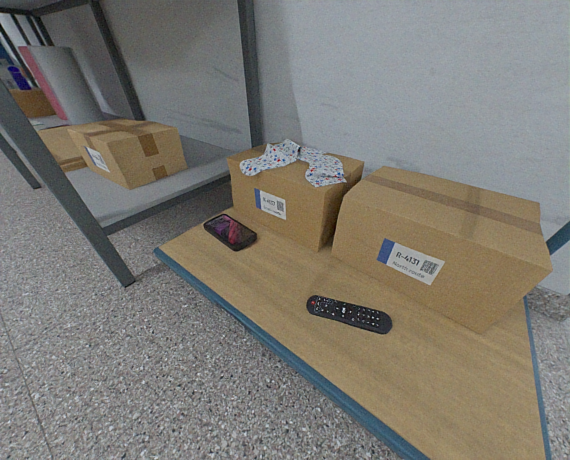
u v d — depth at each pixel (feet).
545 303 2.152
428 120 2.019
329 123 2.583
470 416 1.128
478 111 1.796
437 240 1.351
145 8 3.399
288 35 2.367
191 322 2.091
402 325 1.511
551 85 1.520
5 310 2.158
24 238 3.006
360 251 1.783
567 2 1.334
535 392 1.215
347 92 2.303
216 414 1.554
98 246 2.020
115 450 1.404
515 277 1.184
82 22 4.663
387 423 1.102
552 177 1.735
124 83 4.563
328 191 1.712
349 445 1.440
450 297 1.478
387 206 1.515
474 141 1.903
